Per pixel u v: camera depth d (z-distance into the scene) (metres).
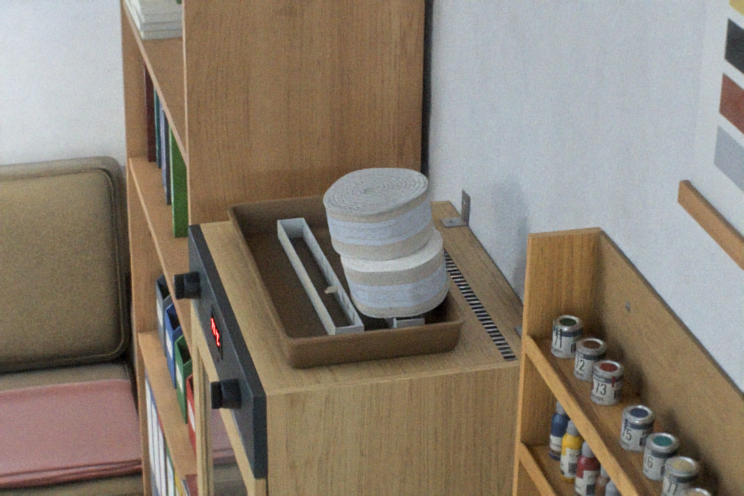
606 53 1.722
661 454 1.556
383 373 1.898
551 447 1.834
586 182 1.813
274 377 1.886
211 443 2.362
